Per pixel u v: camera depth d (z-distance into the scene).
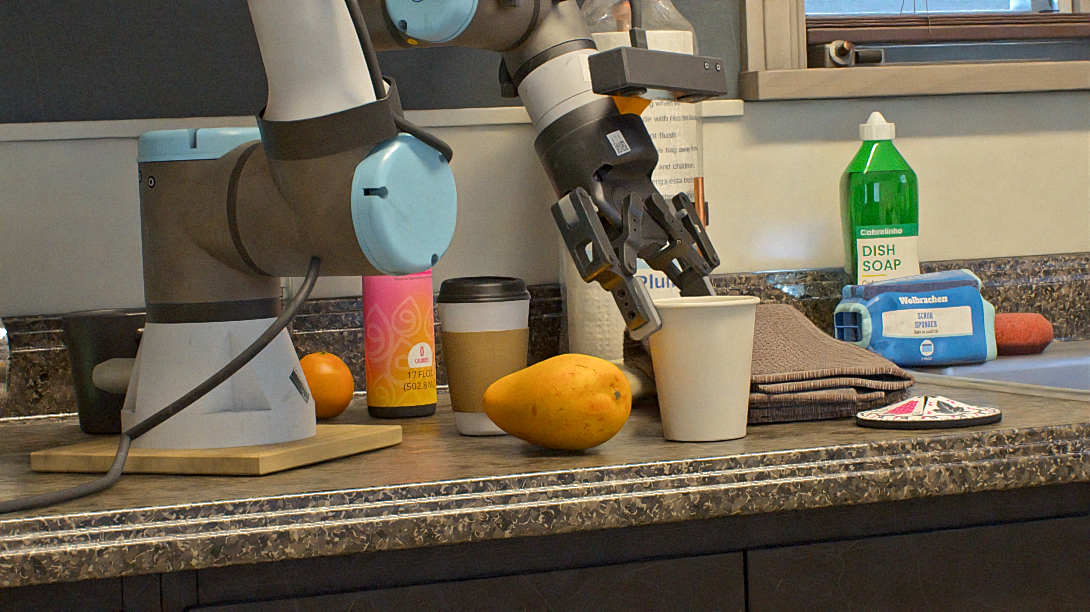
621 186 1.805
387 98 1.650
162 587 1.565
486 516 1.604
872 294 2.243
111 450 1.731
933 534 1.752
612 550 1.675
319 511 1.568
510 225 2.284
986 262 2.457
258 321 1.747
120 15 2.155
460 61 2.268
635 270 1.759
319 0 1.637
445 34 1.754
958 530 1.759
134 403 1.775
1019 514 1.789
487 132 2.273
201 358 1.727
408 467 1.684
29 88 2.129
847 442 1.716
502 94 1.855
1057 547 1.789
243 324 1.739
